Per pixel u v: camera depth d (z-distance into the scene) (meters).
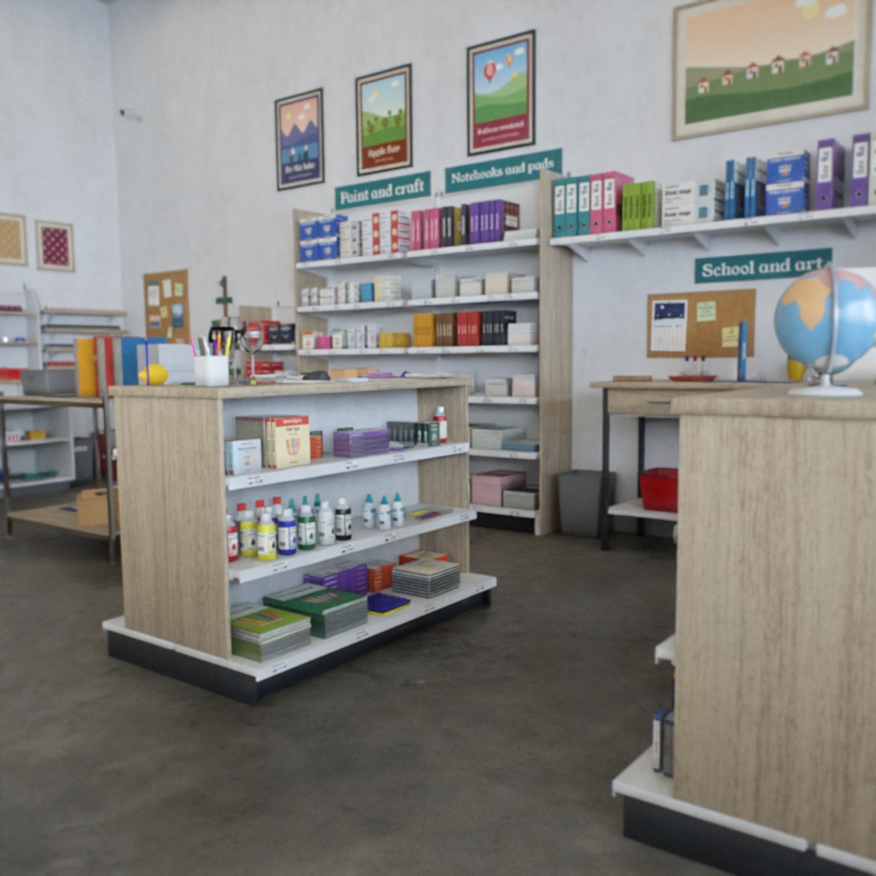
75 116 7.430
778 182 4.109
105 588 3.902
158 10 7.208
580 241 4.736
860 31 4.079
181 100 7.128
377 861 1.762
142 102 7.444
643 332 4.870
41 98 7.183
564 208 4.803
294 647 2.689
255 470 2.685
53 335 7.292
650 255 4.807
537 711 2.499
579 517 4.883
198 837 1.857
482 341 5.172
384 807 1.974
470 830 1.874
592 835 1.850
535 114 5.155
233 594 2.946
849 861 1.565
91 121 7.551
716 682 1.689
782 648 1.607
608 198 4.645
